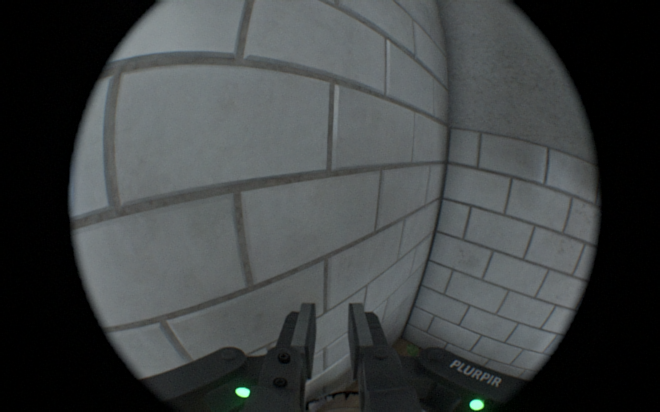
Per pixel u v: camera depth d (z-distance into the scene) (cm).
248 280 13.3
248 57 9.5
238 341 13.2
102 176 5.2
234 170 10.9
